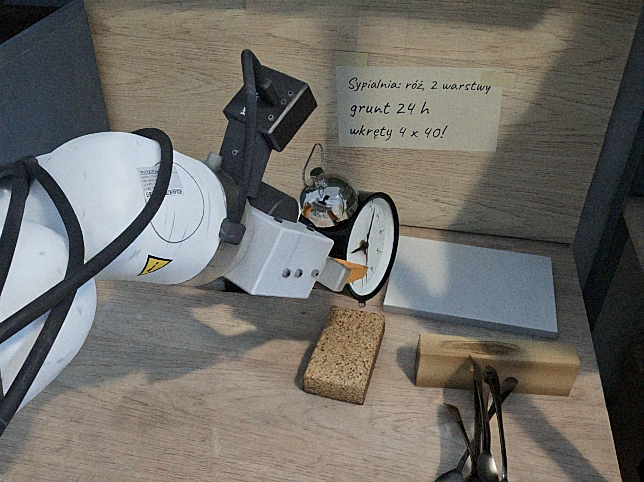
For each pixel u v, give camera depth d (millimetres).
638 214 774
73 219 268
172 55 792
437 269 792
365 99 781
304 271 428
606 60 699
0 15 725
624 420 862
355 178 852
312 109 403
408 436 607
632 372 835
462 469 578
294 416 625
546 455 590
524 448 596
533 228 848
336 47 748
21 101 652
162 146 319
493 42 711
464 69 735
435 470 577
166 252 322
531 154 785
